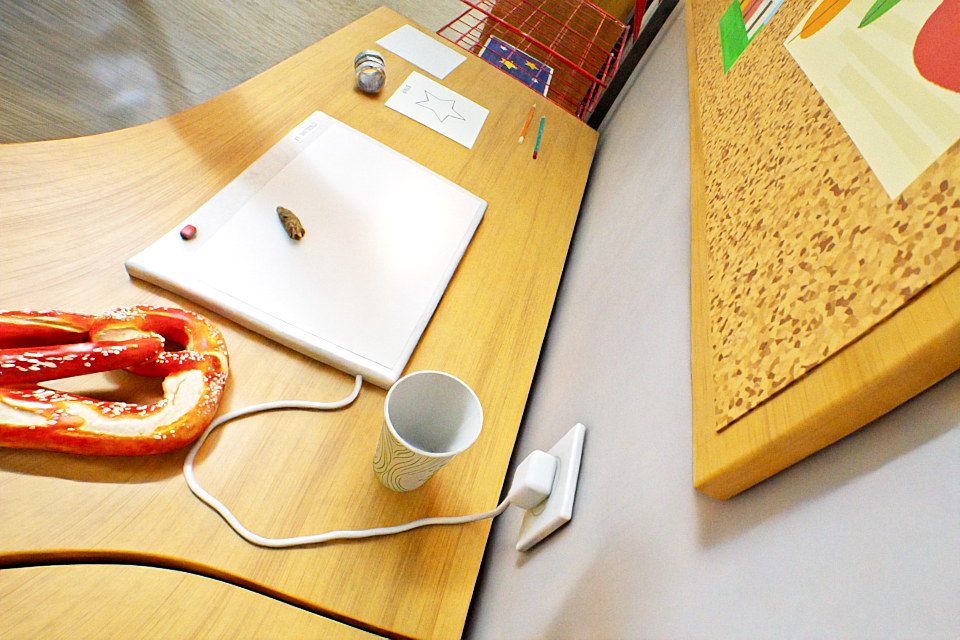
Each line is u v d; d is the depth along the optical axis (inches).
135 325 15.66
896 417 6.73
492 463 21.34
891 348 6.32
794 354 7.86
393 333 21.46
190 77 70.10
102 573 13.44
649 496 11.46
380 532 17.34
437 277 24.46
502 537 19.84
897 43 8.76
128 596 13.38
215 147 22.76
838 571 6.46
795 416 7.33
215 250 19.15
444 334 23.80
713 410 9.24
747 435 8.09
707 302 11.36
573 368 21.51
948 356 5.87
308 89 28.43
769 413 7.86
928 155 6.92
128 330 15.50
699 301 11.74
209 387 15.96
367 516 17.71
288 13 90.76
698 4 29.03
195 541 14.48
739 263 10.73
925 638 5.06
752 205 11.39
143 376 15.85
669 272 16.50
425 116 32.57
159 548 14.02
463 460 20.75
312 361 19.79
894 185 7.37
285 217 21.21
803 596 6.76
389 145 29.31
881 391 6.45
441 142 32.03
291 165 23.59
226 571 14.48
